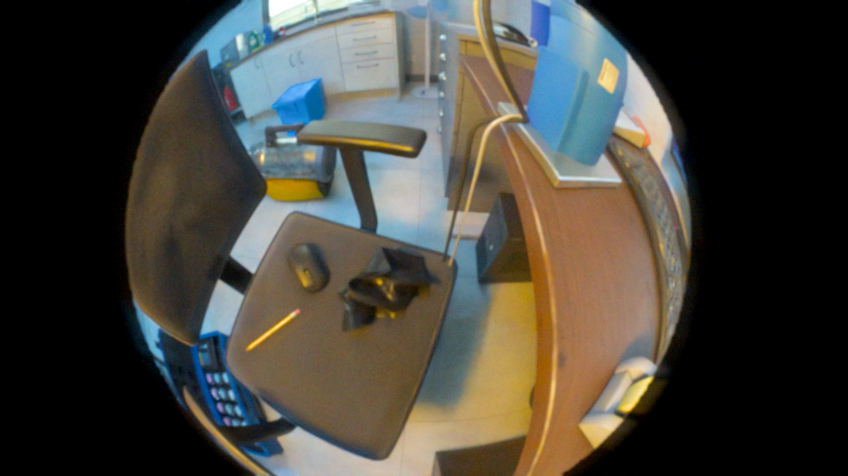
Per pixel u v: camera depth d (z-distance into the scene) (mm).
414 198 1107
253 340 331
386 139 298
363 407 284
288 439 478
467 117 634
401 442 533
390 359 336
